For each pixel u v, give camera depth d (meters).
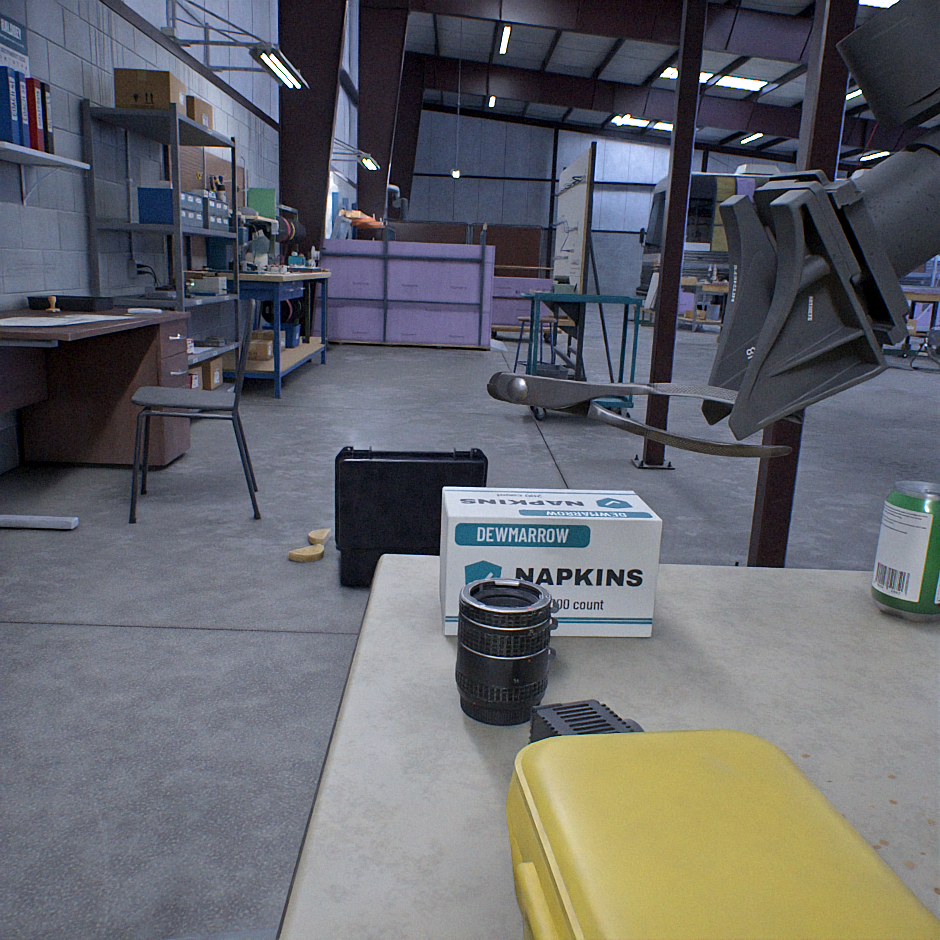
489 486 4.151
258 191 8.248
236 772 1.772
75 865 1.486
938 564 0.742
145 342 4.030
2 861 1.488
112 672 2.169
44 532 3.209
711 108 24.111
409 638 0.684
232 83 8.376
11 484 3.834
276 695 2.090
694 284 15.548
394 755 0.521
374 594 0.773
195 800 1.676
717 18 16.588
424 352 10.212
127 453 4.151
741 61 20.367
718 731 0.422
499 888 0.414
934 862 0.446
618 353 11.107
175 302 4.914
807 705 0.604
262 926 1.368
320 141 9.850
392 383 7.509
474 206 32.109
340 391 6.930
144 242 5.709
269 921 1.379
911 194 0.427
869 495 4.289
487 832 0.454
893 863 0.444
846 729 0.574
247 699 2.065
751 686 0.628
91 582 2.748
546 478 4.356
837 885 0.316
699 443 0.476
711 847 0.335
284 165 9.906
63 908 1.388
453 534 0.672
